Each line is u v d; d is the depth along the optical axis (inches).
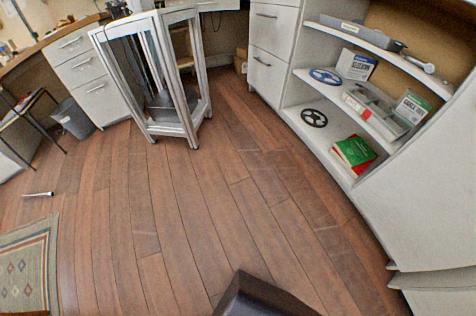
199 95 46.21
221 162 31.22
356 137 27.60
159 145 33.96
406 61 10.96
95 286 16.18
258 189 27.82
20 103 20.17
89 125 35.56
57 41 15.96
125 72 32.09
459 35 7.51
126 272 18.48
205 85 30.43
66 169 29.51
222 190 27.68
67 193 25.61
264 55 31.06
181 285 18.31
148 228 23.09
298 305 10.18
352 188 22.93
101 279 17.07
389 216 16.26
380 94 23.87
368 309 14.60
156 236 22.42
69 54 19.29
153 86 51.79
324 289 17.62
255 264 20.46
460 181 7.21
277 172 29.90
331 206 25.53
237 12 45.44
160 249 21.24
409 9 12.48
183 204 25.94
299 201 26.33
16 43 15.86
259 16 25.94
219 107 42.18
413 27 13.73
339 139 29.76
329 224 23.62
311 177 29.19
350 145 26.23
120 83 20.25
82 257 18.55
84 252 19.14
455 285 6.07
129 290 16.90
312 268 19.69
